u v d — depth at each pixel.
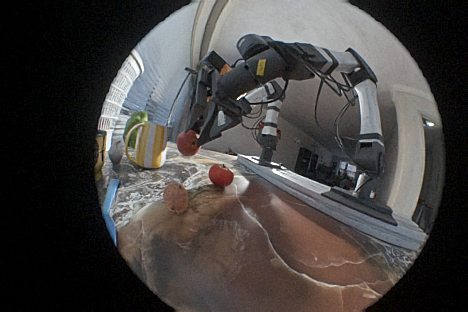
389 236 0.057
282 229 0.124
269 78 0.133
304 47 0.093
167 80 0.488
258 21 0.361
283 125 3.813
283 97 0.476
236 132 2.818
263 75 0.123
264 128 0.515
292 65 0.122
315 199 0.231
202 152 0.560
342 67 0.135
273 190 0.288
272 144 0.510
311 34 0.445
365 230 0.110
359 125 1.949
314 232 0.125
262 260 0.066
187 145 0.172
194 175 0.207
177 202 0.079
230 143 2.785
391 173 1.023
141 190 0.060
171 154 0.281
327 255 0.075
